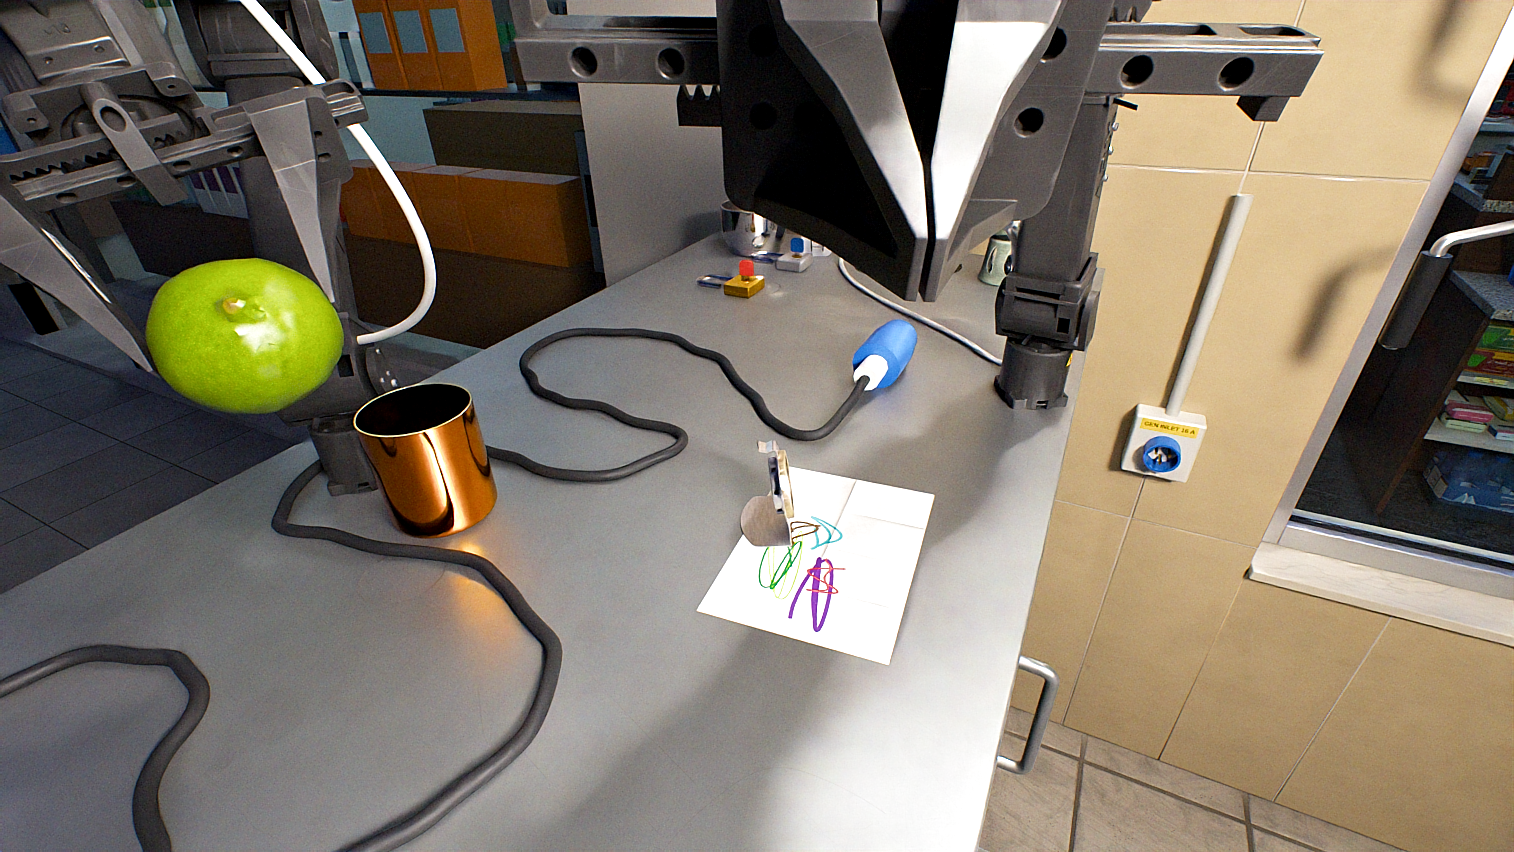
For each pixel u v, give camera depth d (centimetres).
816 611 44.0
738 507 53.7
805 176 15.8
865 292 93.8
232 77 49.9
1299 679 124.0
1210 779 143.8
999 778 145.3
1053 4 11.7
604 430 64.5
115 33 26.1
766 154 15.5
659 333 82.1
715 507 53.8
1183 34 15.1
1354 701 121.2
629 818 32.9
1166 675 136.6
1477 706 112.0
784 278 100.9
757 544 49.6
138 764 36.1
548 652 40.7
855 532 50.6
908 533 50.3
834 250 12.5
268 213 50.0
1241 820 136.6
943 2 14.4
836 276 101.0
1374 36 81.4
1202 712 136.8
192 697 38.6
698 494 55.3
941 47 14.4
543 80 15.7
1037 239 55.3
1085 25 13.1
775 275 102.2
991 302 90.1
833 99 11.2
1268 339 101.1
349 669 41.1
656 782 34.4
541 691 38.2
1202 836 134.0
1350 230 90.9
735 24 13.7
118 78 25.3
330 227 30.7
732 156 15.7
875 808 33.0
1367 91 83.9
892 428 63.3
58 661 41.3
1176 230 100.0
